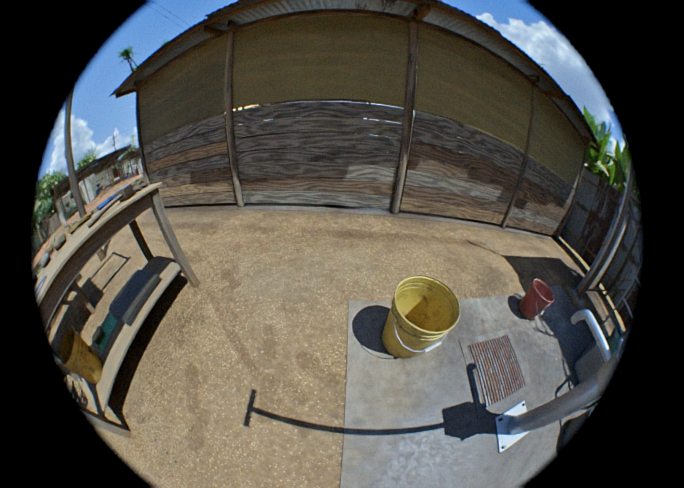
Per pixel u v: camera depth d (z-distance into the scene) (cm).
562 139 100.6
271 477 25.5
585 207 121.0
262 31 94.1
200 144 173.0
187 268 98.8
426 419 49.6
